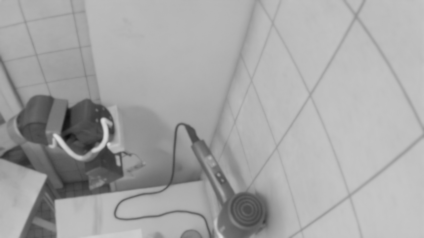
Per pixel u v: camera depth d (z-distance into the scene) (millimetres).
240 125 724
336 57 338
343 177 371
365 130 312
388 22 233
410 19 203
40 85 1202
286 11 426
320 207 434
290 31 431
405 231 260
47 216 1946
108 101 744
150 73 676
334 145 381
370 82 287
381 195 297
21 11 873
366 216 328
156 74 681
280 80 500
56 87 1230
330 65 355
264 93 571
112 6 503
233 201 581
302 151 469
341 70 335
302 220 493
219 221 623
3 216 1015
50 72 1148
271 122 564
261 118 605
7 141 595
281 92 505
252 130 659
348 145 350
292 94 470
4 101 1235
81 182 2029
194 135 651
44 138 575
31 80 1166
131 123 841
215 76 708
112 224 1035
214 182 630
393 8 220
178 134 921
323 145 408
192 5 519
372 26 259
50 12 901
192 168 1140
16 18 892
